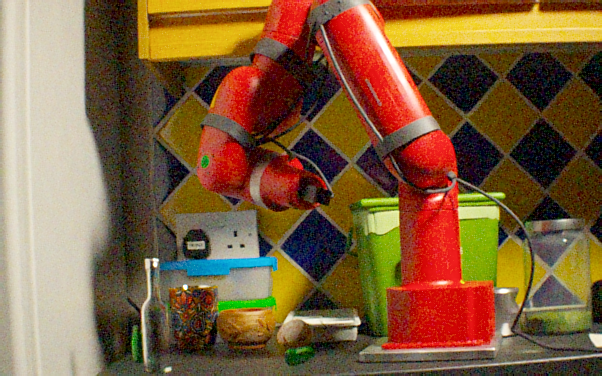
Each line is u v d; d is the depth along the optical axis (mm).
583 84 1732
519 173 1721
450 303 1165
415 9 1362
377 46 1130
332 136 1722
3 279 1025
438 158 1123
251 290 1605
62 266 1224
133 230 1719
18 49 1065
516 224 1717
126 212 1721
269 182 1221
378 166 1720
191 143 1720
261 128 1268
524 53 1734
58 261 1205
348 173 1719
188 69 1727
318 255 1711
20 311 1031
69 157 1296
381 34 1137
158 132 1721
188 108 1723
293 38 1258
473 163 1722
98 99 1511
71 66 1327
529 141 1724
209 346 1412
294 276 1709
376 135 1121
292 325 1330
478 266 1449
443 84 1729
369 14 1143
